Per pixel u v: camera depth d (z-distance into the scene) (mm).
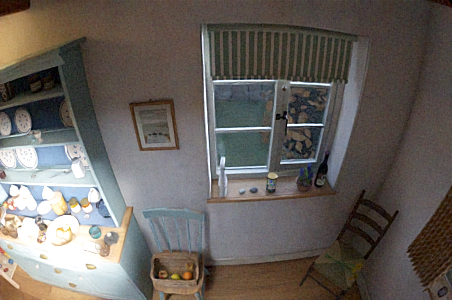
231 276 2071
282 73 1263
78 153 1340
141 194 1599
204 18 975
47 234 1299
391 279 1346
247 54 1199
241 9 953
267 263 2167
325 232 1967
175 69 1116
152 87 1165
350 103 1335
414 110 1215
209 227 1827
